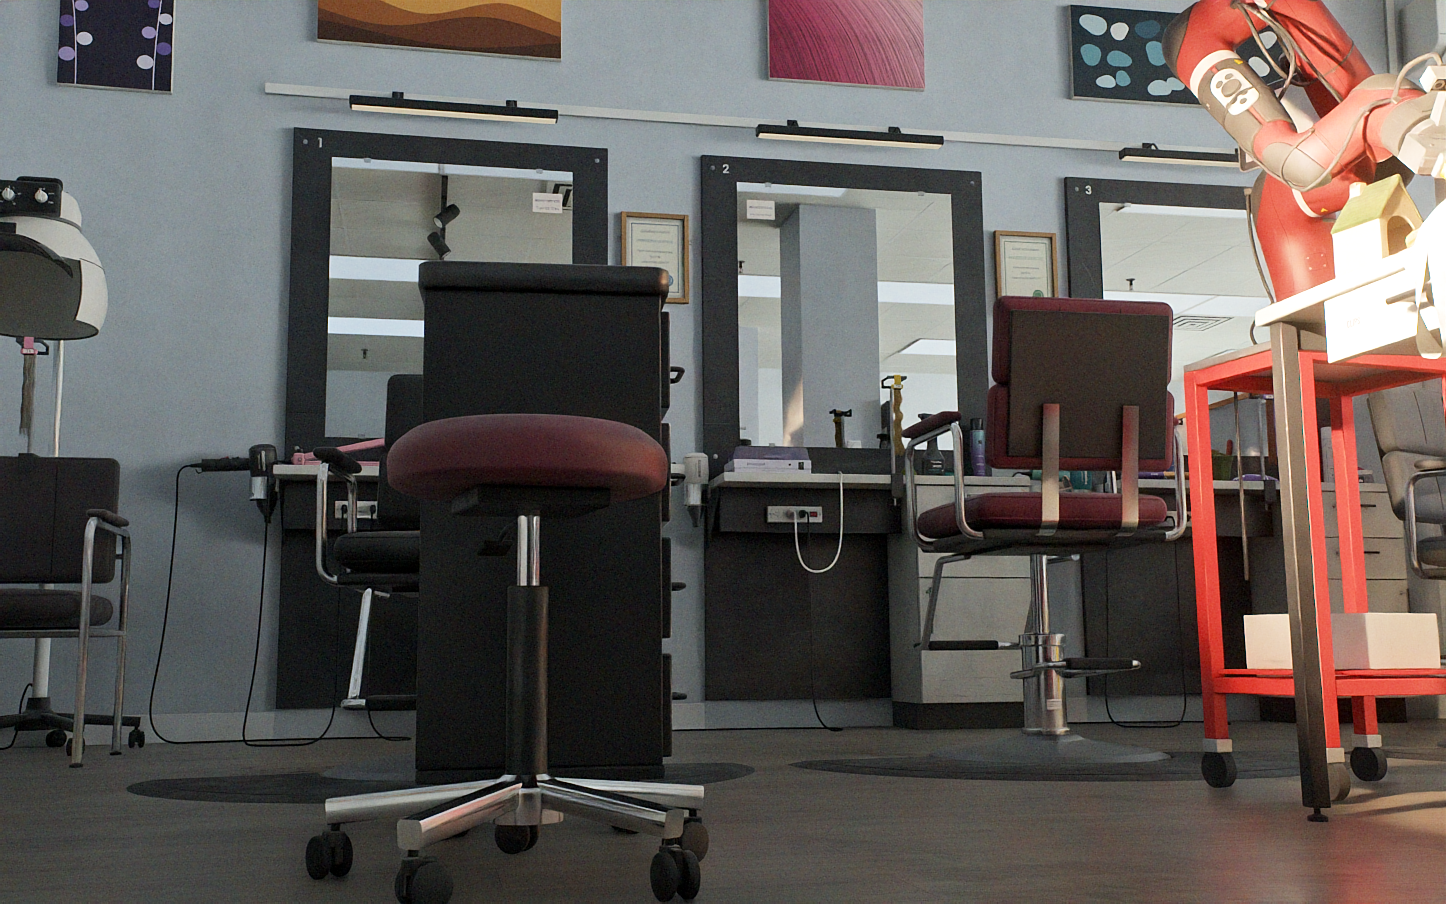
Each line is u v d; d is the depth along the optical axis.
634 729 2.047
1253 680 2.581
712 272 5.127
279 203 4.870
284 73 4.934
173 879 1.689
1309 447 2.491
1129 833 2.020
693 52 5.257
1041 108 5.521
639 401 2.114
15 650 4.512
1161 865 1.718
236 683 4.632
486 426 1.562
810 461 4.841
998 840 1.948
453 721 2.015
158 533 4.645
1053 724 3.445
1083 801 2.454
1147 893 1.519
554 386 2.100
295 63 4.947
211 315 4.773
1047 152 5.501
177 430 4.701
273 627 4.678
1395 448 3.971
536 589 1.675
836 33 5.352
